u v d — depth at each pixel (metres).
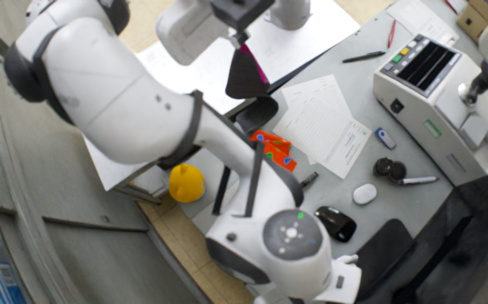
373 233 0.648
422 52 0.676
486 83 0.505
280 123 0.753
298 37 1.038
